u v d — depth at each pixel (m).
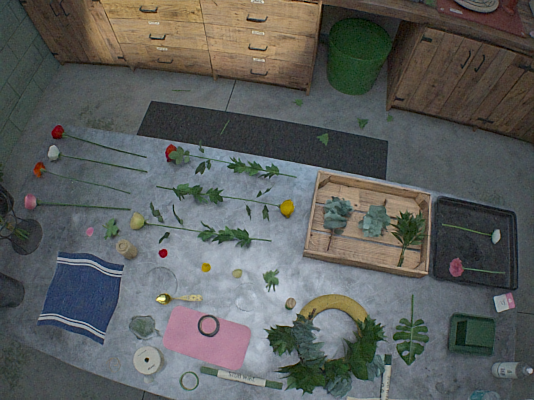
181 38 2.273
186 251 1.235
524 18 1.743
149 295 1.176
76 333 1.122
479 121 2.328
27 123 2.569
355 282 1.185
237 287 1.185
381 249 1.218
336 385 0.995
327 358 1.091
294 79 2.437
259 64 2.372
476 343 1.015
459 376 1.047
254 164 1.312
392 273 1.187
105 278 1.197
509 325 1.102
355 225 1.254
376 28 2.387
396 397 1.033
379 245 1.223
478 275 1.175
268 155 2.398
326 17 2.546
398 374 1.062
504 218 1.256
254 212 1.287
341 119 2.511
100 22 2.232
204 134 2.472
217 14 2.030
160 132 2.485
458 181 2.314
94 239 1.254
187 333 1.123
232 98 2.594
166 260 1.223
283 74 2.415
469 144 2.429
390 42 2.310
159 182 1.339
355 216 1.266
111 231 1.242
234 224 1.271
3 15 2.024
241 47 2.256
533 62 1.726
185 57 2.444
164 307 1.161
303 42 2.107
